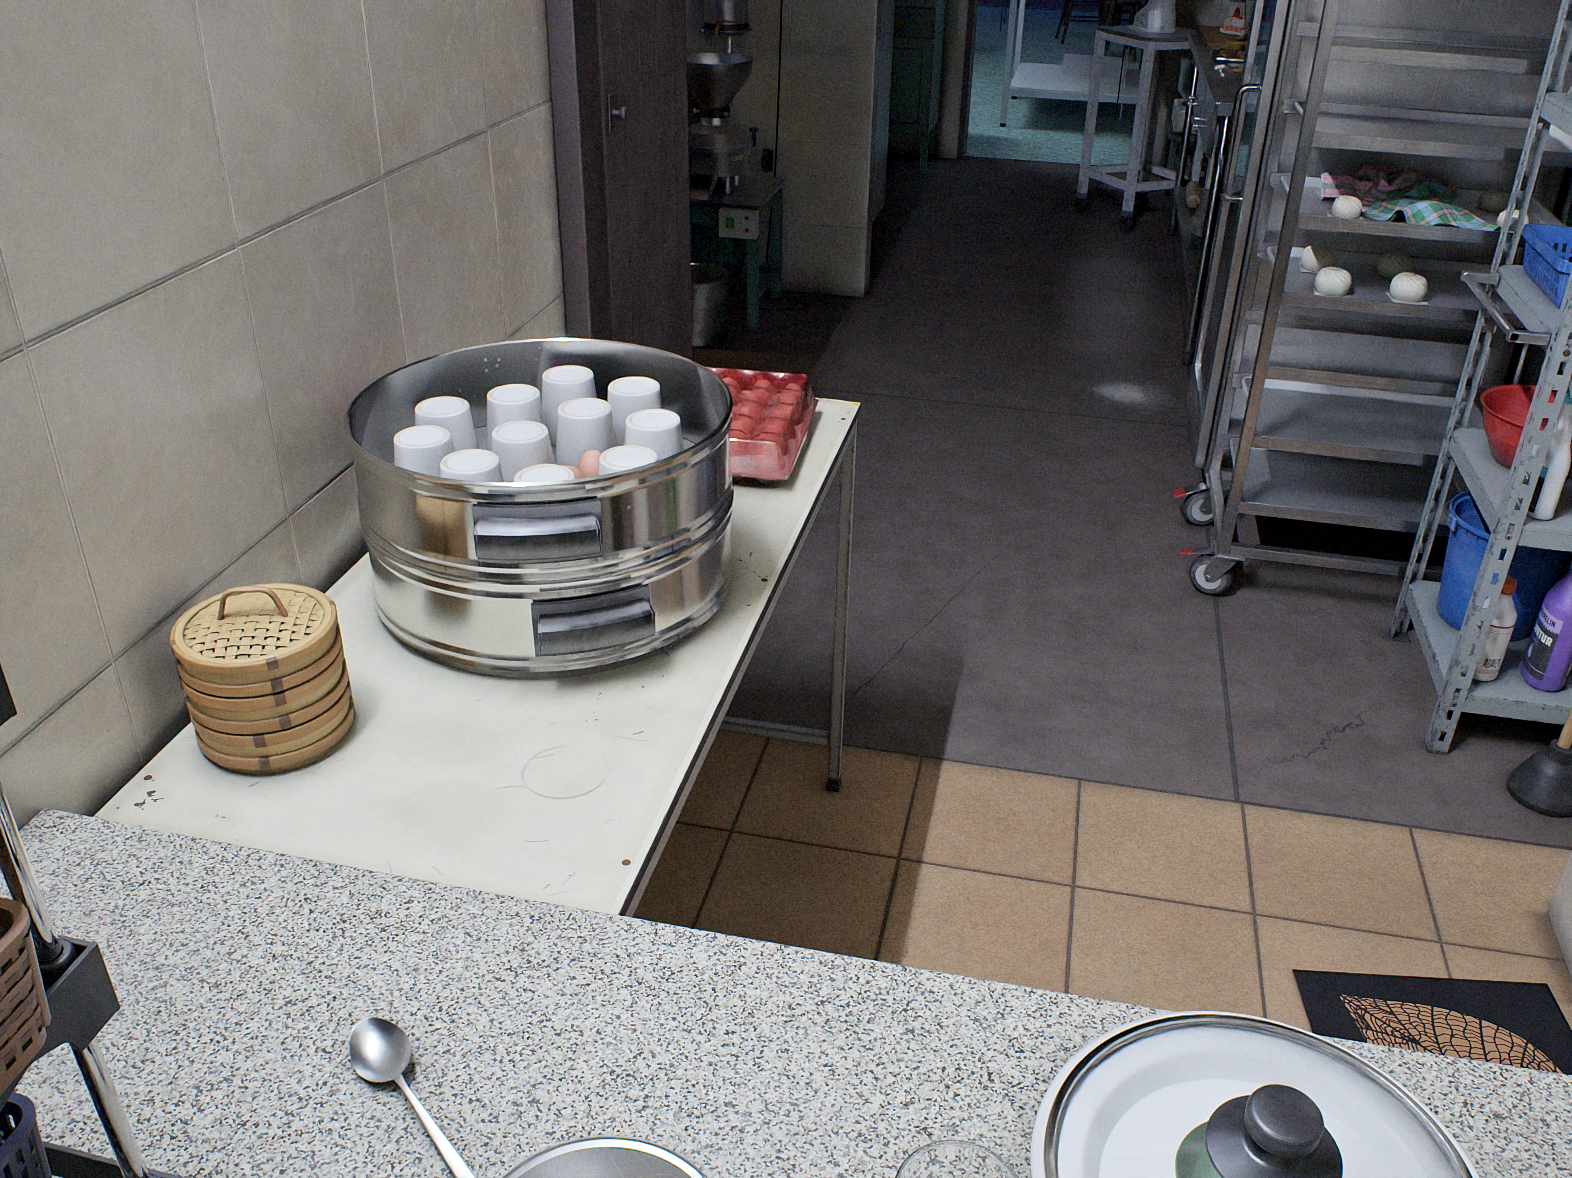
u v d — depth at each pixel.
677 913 2.125
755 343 4.470
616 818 1.177
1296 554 2.910
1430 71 2.794
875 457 3.677
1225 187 3.030
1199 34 5.261
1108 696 2.681
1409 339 2.994
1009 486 3.530
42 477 1.067
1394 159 2.897
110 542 1.158
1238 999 1.982
